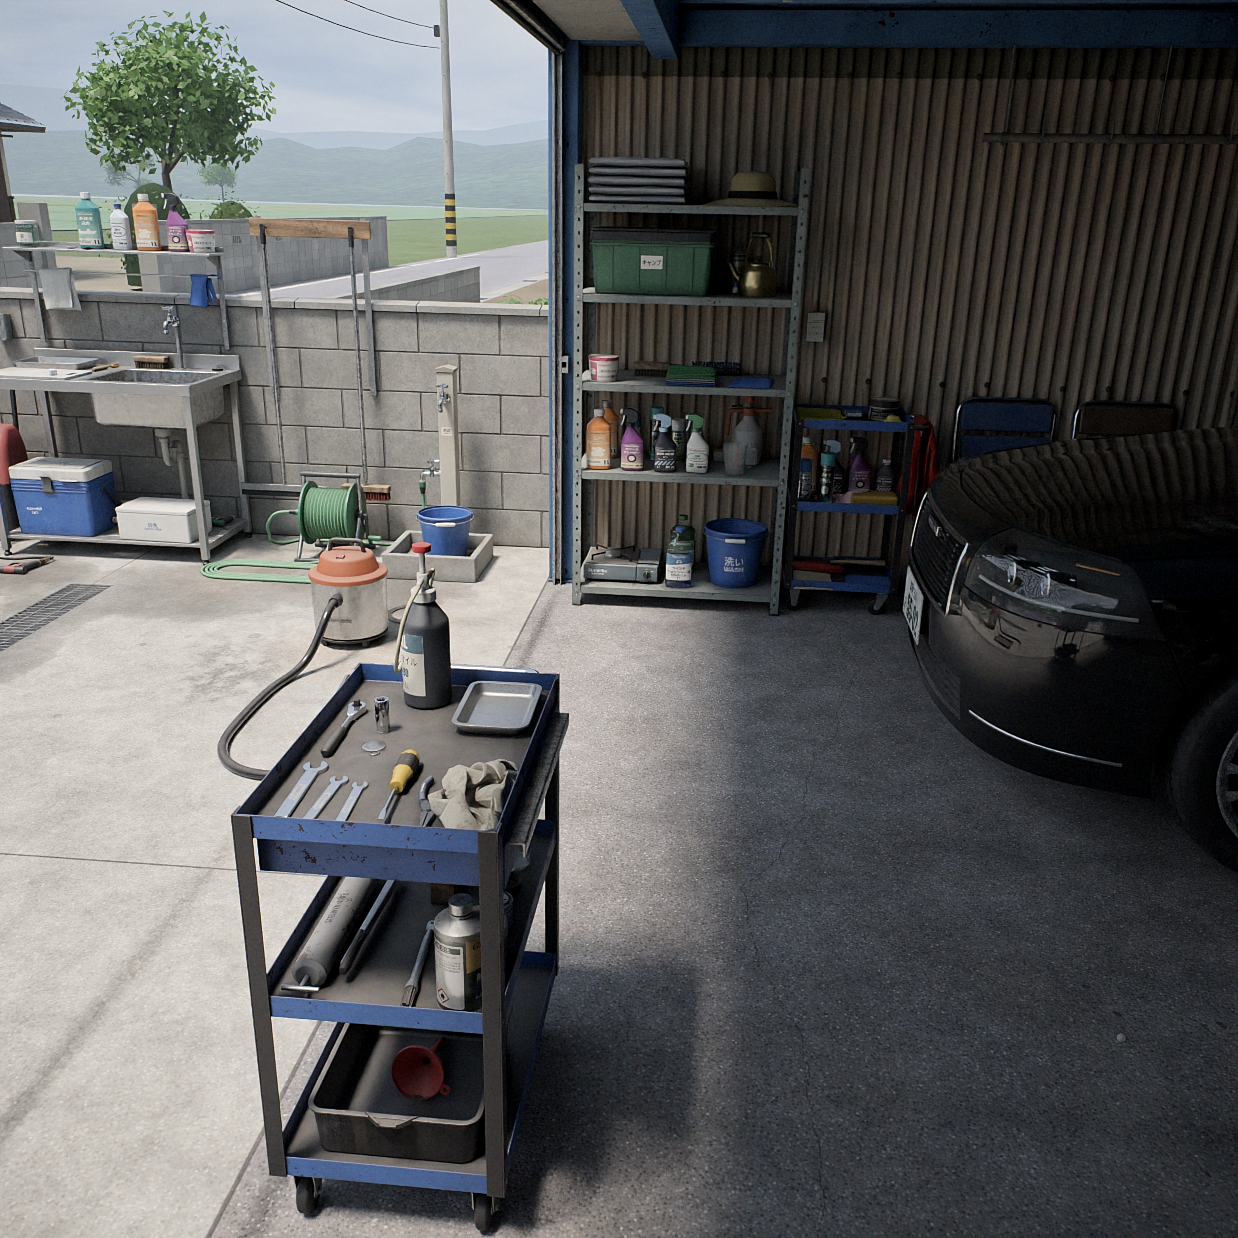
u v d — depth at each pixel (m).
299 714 3.861
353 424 5.660
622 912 2.817
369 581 4.339
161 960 2.608
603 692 4.086
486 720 2.062
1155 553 2.910
